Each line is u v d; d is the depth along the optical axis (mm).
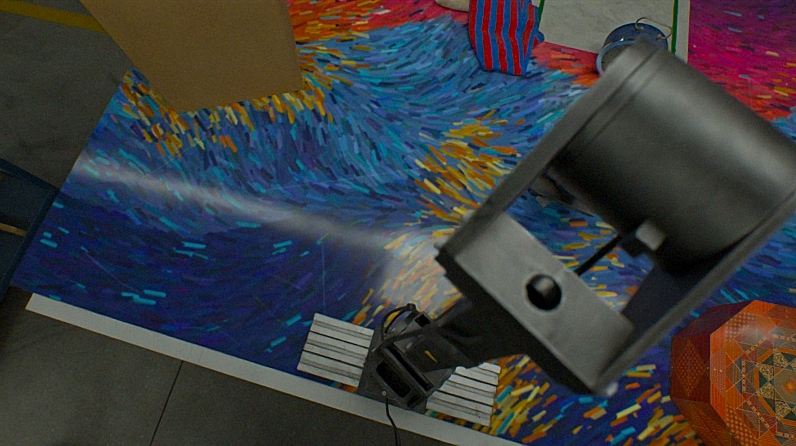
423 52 881
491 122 830
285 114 833
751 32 904
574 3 923
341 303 719
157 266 738
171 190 782
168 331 704
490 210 167
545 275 171
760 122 151
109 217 765
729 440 591
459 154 808
